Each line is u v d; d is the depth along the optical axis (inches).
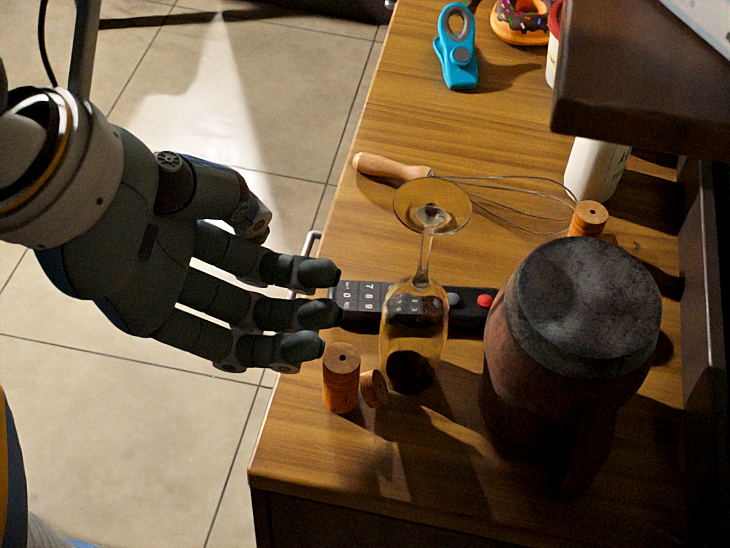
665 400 31.45
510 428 28.91
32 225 17.90
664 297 34.45
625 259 26.16
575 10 17.99
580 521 28.36
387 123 39.96
